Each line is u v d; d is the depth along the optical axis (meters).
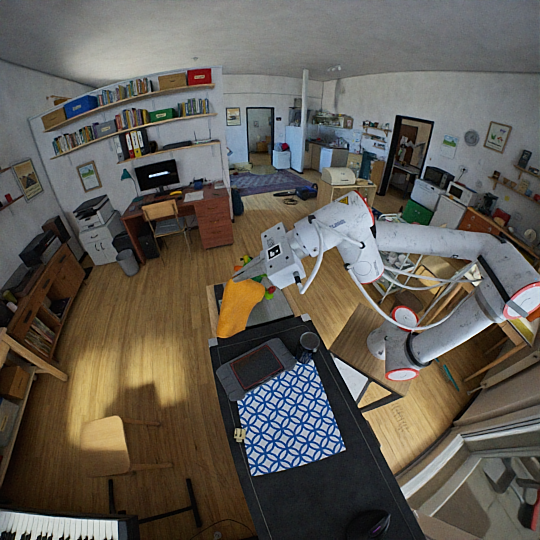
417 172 3.866
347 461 0.330
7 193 0.954
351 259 0.364
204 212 2.152
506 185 1.387
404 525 0.158
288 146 5.550
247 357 0.558
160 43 1.580
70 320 1.559
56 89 1.330
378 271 0.368
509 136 1.174
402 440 0.830
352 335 0.770
